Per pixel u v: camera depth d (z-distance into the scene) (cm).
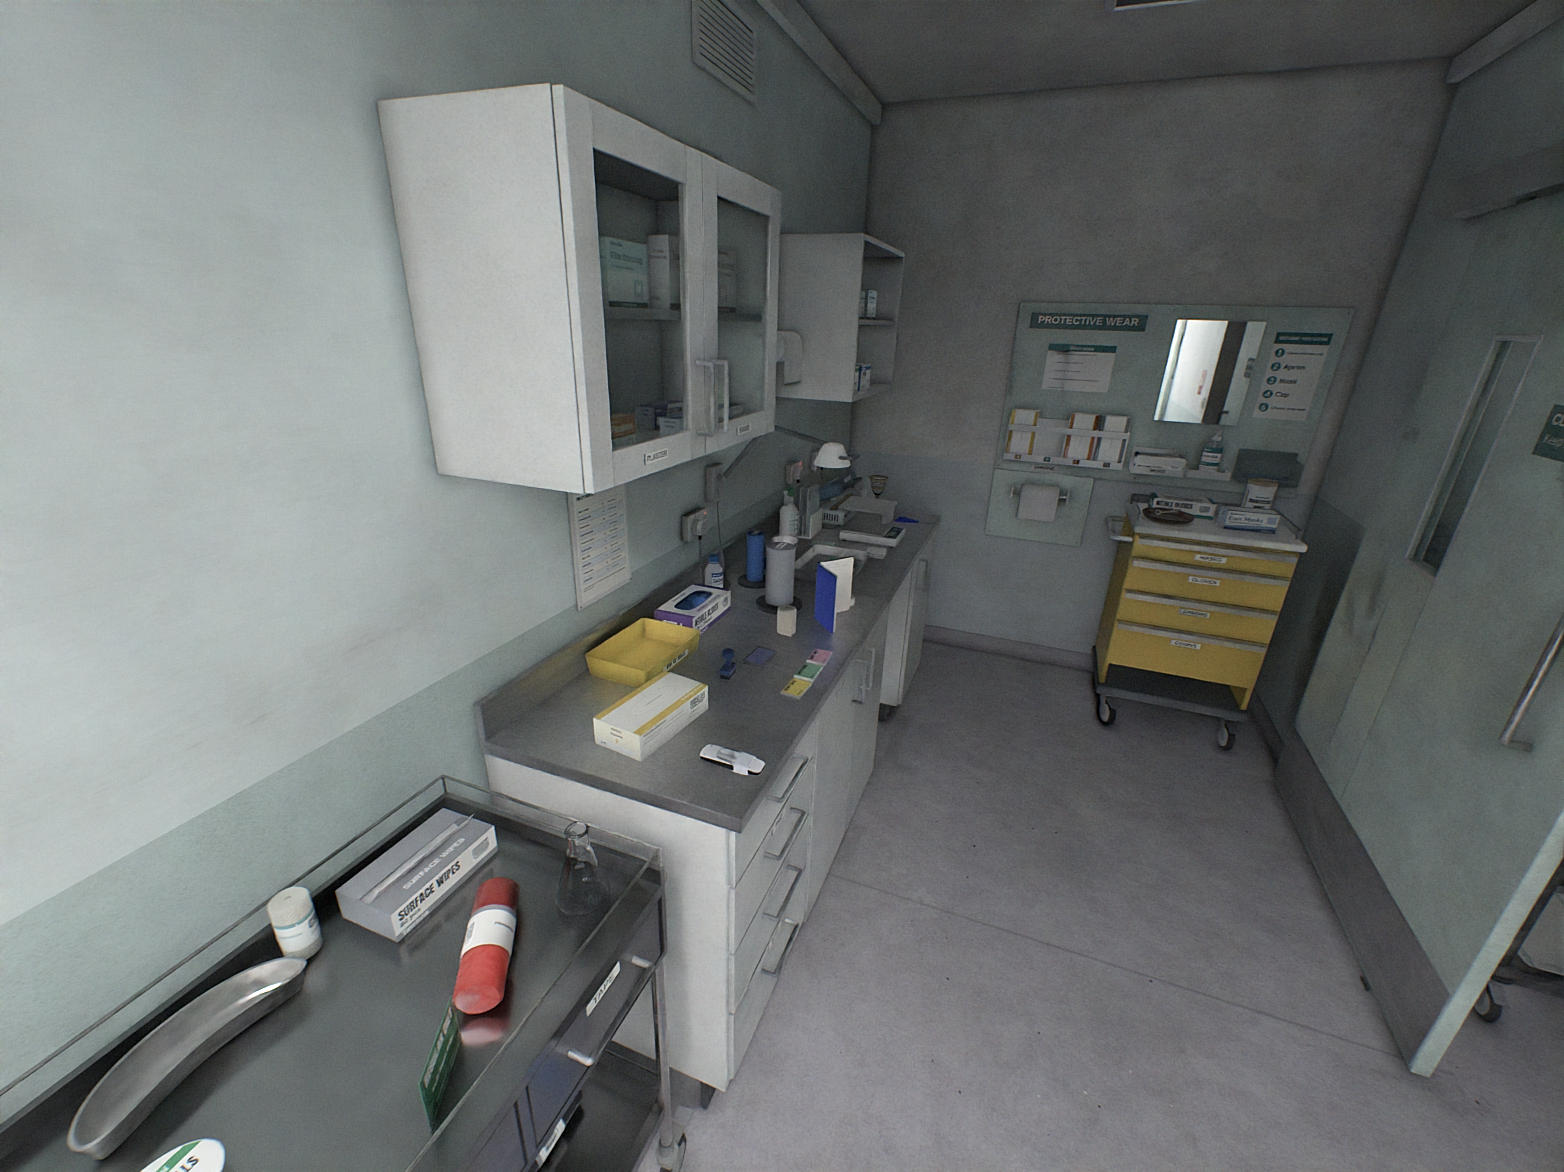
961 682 354.2
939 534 375.5
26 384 71.3
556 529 154.8
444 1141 77.2
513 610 146.0
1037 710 330.5
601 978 98.5
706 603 196.5
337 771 112.9
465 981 89.2
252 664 97.3
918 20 227.7
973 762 289.5
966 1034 178.4
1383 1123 161.5
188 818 92.8
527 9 123.2
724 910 132.9
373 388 107.5
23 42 67.2
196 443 86.4
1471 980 158.5
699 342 134.2
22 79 67.6
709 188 128.0
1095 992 190.8
